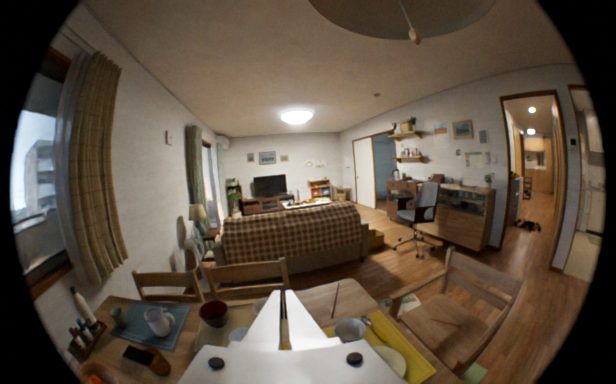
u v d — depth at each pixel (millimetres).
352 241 1944
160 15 513
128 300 502
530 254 1059
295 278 1997
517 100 1513
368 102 3072
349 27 308
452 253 698
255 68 1648
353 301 643
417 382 225
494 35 561
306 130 5507
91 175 473
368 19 299
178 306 575
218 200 3922
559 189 728
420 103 2693
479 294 497
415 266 1866
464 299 1078
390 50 1360
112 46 436
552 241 737
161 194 1506
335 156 6232
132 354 226
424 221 1978
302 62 1647
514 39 415
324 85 2300
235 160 5370
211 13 713
